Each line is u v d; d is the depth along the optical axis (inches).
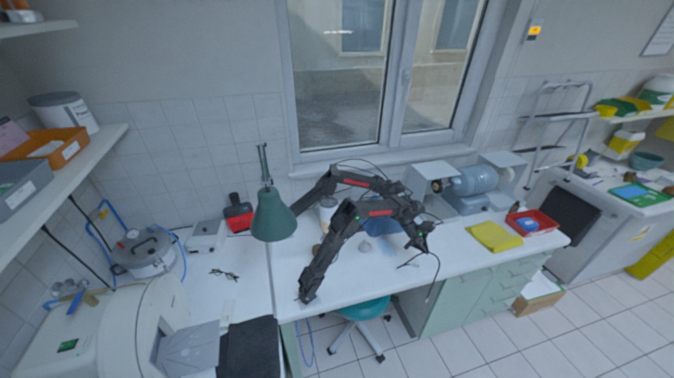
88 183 41.33
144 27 33.24
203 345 28.68
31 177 22.74
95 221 41.43
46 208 21.80
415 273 43.95
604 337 68.75
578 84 56.45
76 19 31.09
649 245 75.86
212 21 34.84
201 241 45.91
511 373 61.71
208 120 41.73
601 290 80.22
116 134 34.32
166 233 43.21
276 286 41.59
